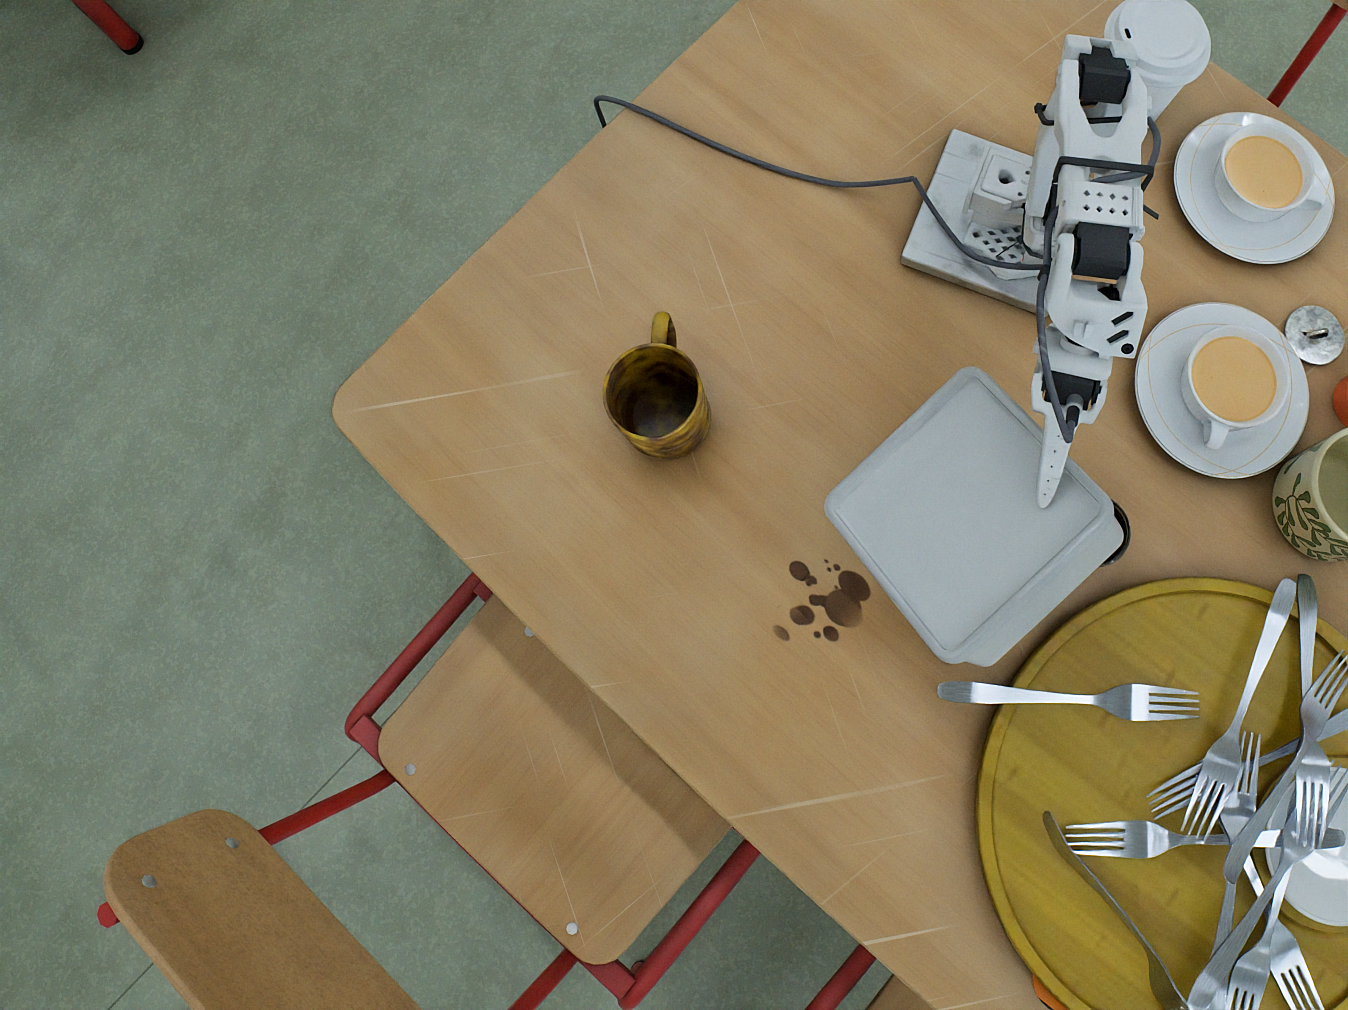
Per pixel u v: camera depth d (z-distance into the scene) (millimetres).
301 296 1630
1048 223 684
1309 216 936
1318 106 1717
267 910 753
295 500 1508
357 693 1404
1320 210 934
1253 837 701
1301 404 865
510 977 1266
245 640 1432
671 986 1260
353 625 1439
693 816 1003
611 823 1001
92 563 1475
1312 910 712
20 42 1837
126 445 1543
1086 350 684
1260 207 894
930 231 930
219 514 1501
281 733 1383
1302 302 916
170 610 1448
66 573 1469
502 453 882
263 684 1409
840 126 991
